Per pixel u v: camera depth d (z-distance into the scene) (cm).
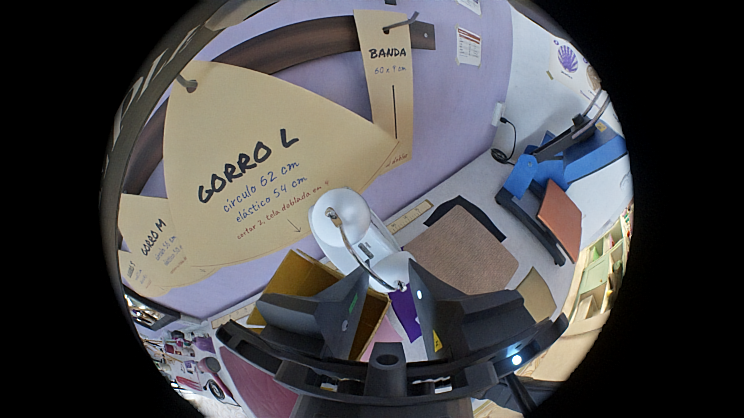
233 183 13.7
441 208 49.2
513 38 18.7
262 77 8.9
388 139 22.1
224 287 31.1
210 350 24.3
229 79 7.2
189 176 9.6
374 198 42.5
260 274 36.9
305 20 9.3
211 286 27.6
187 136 7.4
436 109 31.9
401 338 28.5
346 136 18.3
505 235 38.4
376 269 11.6
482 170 57.0
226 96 8.0
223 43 6.0
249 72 7.9
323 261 44.4
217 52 6.4
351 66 17.4
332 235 10.4
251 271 34.0
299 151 16.3
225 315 33.0
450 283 34.3
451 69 24.7
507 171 54.4
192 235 12.8
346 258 12.6
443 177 58.6
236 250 19.2
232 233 17.2
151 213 7.5
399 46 14.8
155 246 9.0
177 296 19.6
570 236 20.6
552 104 24.9
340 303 6.1
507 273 31.1
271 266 37.5
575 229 20.6
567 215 24.6
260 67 10.7
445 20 14.0
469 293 31.4
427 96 27.9
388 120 23.8
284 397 16.7
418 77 23.5
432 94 28.1
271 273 39.5
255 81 8.8
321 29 10.4
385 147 22.9
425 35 15.3
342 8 9.4
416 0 9.8
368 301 35.3
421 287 7.8
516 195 40.9
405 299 34.6
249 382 17.8
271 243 22.8
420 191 55.0
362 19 10.1
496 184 51.2
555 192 31.0
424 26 13.8
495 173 54.8
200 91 5.9
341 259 12.5
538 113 34.8
